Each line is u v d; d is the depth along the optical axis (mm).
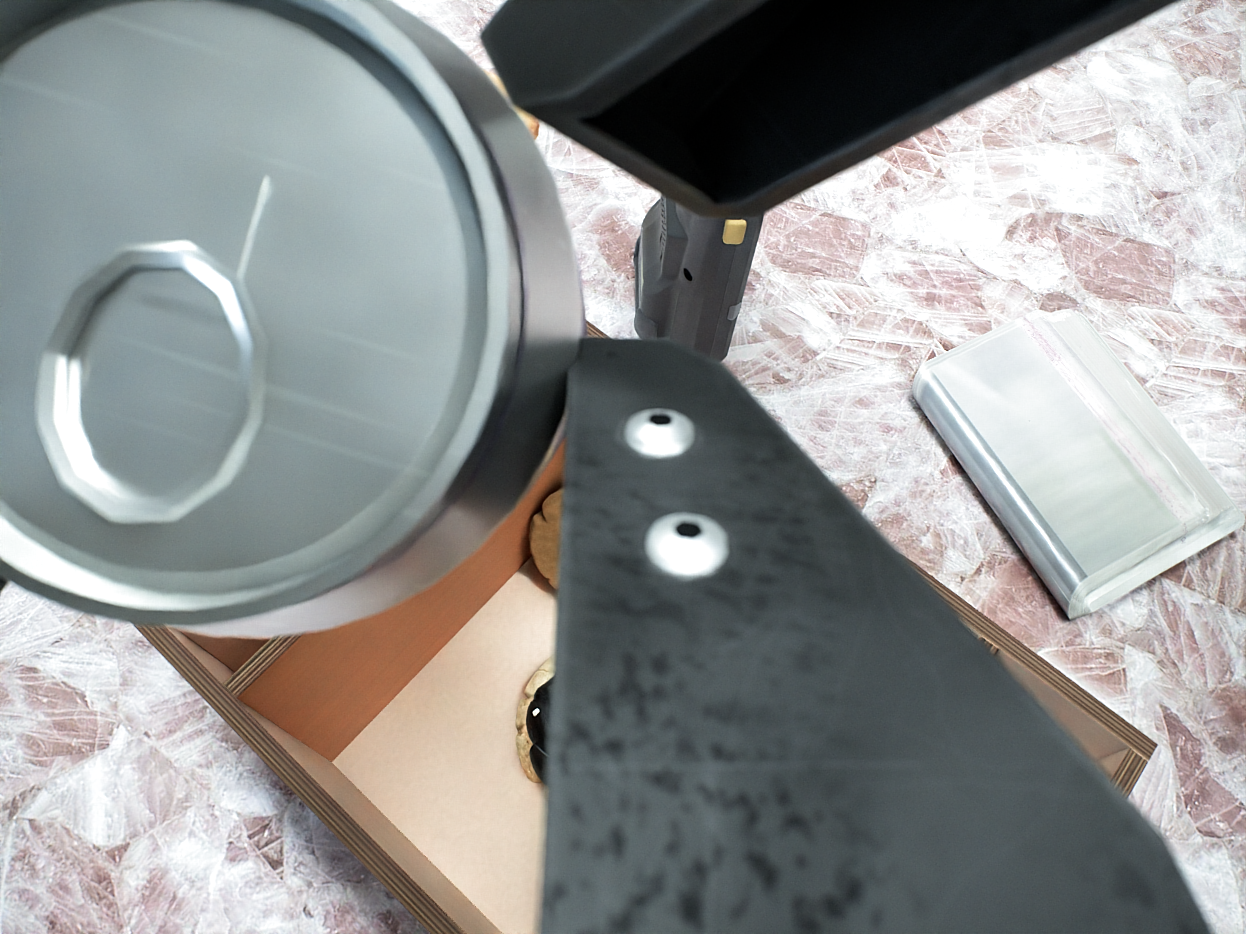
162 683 374
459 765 358
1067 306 471
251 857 347
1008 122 526
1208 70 552
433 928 232
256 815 354
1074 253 486
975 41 71
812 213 492
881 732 56
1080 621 397
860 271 476
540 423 89
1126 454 414
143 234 76
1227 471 432
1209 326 468
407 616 322
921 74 74
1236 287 480
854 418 438
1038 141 521
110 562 79
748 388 443
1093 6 66
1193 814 363
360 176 77
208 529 79
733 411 85
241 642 324
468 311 78
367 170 77
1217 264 486
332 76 76
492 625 383
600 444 80
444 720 366
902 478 425
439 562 90
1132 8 64
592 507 73
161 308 77
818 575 67
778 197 84
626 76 68
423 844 345
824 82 80
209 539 79
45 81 76
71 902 338
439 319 77
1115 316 469
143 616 76
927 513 418
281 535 79
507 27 76
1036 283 476
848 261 479
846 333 459
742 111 86
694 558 67
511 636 381
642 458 79
